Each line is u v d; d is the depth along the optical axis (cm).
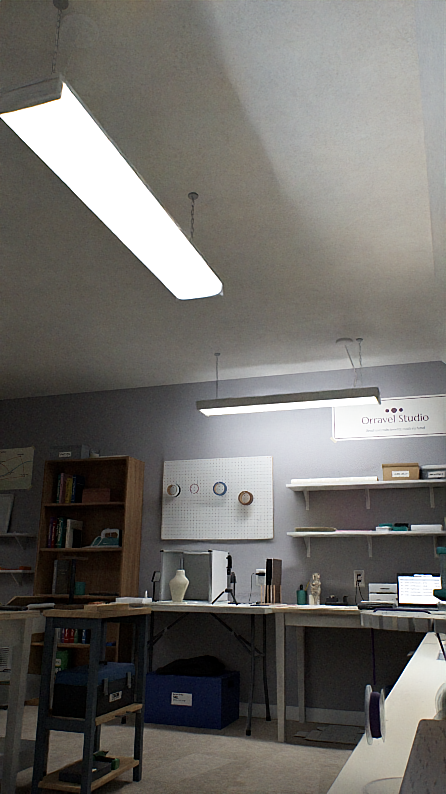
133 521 497.1
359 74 205.8
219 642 466.2
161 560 454.8
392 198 272.0
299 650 439.4
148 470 521.7
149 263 239.9
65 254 323.1
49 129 168.6
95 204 202.4
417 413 463.7
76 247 316.1
